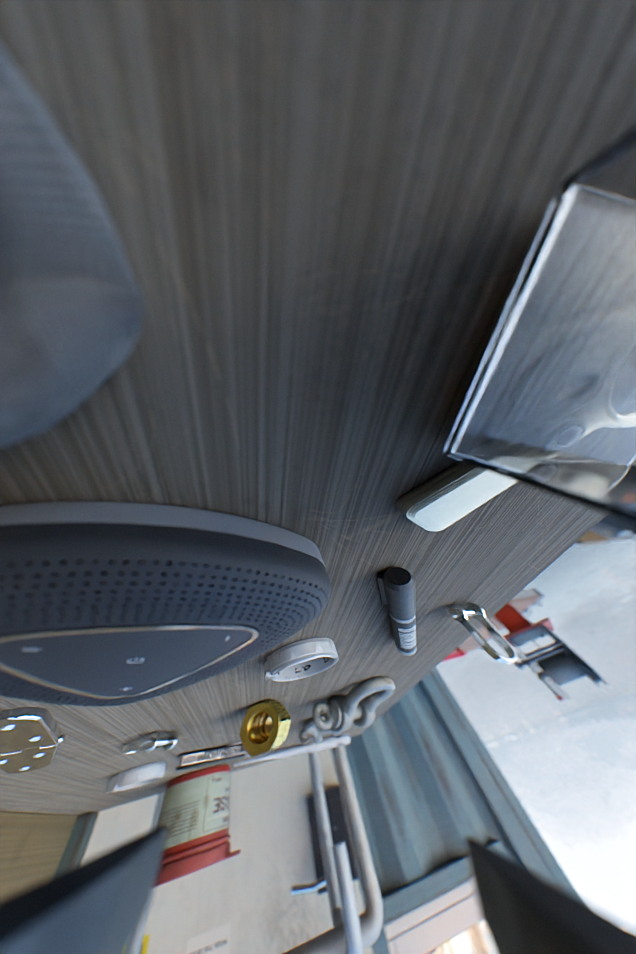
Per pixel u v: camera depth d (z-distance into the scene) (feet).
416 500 0.311
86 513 0.217
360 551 0.393
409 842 3.260
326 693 0.868
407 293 0.195
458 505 0.317
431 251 0.182
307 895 2.389
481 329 0.224
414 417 0.265
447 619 0.677
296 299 0.182
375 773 3.812
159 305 0.168
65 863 1.118
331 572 0.411
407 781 3.832
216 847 1.024
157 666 0.257
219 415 0.220
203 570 0.209
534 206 0.180
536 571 0.607
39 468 0.214
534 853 3.271
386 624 0.602
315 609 0.278
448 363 0.237
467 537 0.439
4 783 0.698
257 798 2.968
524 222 0.184
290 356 0.204
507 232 0.185
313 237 0.164
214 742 0.943
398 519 0.365
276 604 0.244
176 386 0.199
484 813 3.612
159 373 0.191
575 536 0.534
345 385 0.228
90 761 0.749
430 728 4.437
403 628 0.510
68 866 1.112
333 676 0.765
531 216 0.183
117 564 0.186
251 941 2.223
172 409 0.209
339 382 0.225
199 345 0.186
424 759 4.018
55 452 0.209
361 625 0.573
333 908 1.302
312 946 1.130
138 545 0.198
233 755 0.979
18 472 0.212
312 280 0.177
